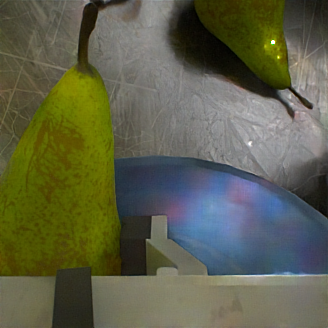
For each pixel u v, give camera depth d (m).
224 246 0.318
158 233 0.177
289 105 0.395
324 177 0.391
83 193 0.174
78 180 0.172
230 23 0.351
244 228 0.302
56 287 0.135
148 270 0.177
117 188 0.267
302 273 0.301
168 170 0.251
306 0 0.417
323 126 0.399
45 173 0.170
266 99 0.391
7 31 0.352
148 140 0.362
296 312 0.128
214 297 0.133
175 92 0.374
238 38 0.360
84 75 0.167
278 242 0.296
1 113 0.341
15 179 0.174
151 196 0.287
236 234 0.309
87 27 0.157
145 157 0.247
